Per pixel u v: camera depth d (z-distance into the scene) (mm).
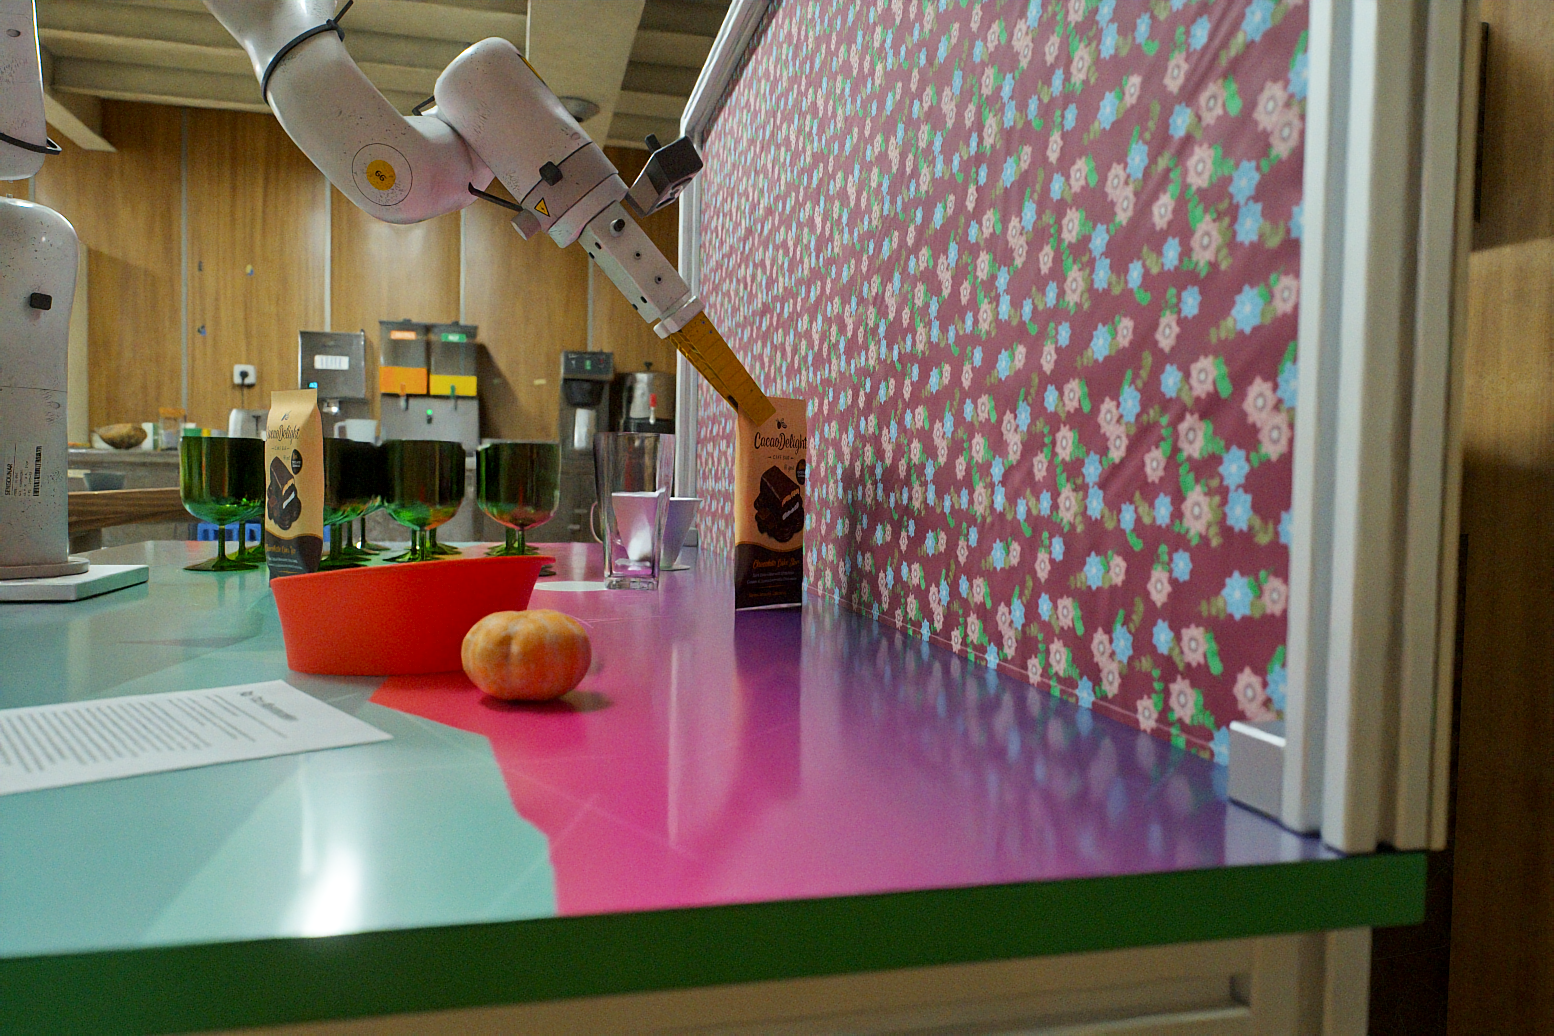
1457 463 328
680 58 4234
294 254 5043
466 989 266
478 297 5251
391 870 298
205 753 413
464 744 437
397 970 262
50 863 298
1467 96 324
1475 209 998
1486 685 988
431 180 789
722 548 1512
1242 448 420
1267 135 408
